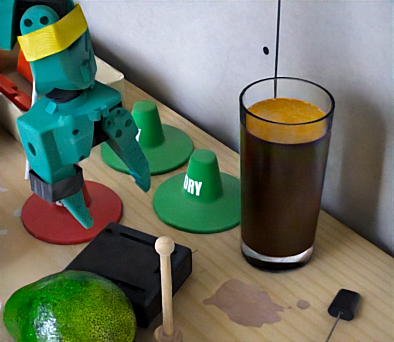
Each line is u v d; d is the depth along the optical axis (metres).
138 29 0.879
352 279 0.639
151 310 0.590
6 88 0.826
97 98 0.527
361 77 0.635
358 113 0.654
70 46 0.500
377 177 0.663
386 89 0.618
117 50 0.933
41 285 0.535
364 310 0.610
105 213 0.699
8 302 0.562
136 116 0.761
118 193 0.735
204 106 0.832
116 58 0.942
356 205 0.698
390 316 0.603
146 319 0.586
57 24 0.469
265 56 0.723
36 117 0.519
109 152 0.778
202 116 0.842
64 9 0.497
